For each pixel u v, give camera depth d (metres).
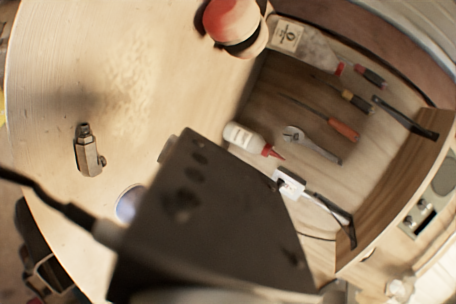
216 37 0.207
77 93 0.134
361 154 0.462
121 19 0.118
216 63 0.315
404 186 0.312
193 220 0.051
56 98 0.114
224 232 0.055
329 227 0.597
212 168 0.083
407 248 0.457
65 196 0.181
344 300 0.572
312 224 0.625
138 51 0.168
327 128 0.486
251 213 0.074
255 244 0.060
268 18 0.331
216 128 0.488
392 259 0.503
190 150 0.083
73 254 0.229
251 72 0.462
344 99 0.428
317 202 0.555
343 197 0.537
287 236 0.078
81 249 0.246
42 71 0.082
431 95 0.275
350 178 0.505
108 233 0.052
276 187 0.119
